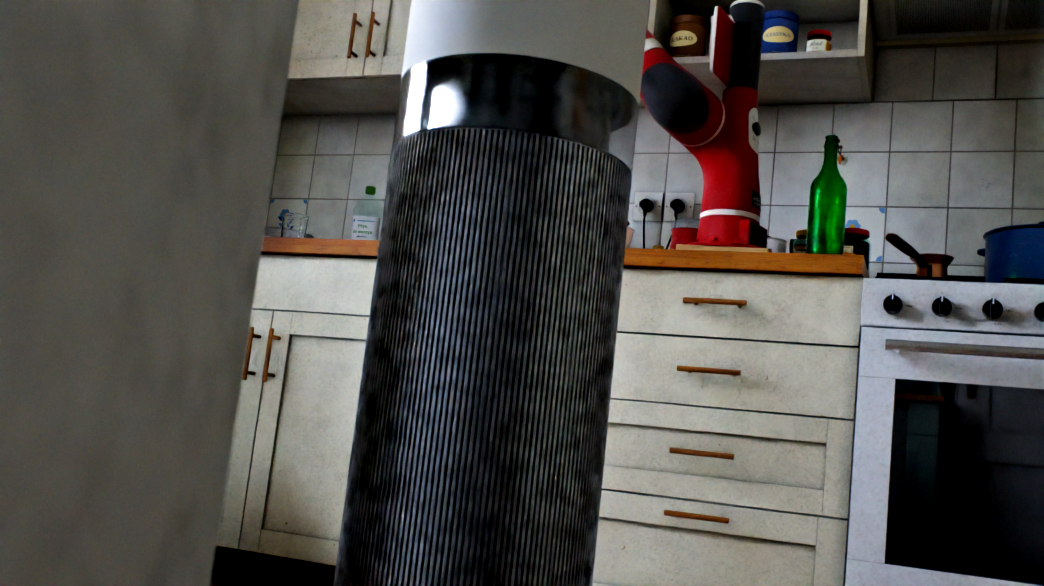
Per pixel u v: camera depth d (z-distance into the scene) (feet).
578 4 3.064
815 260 7.084
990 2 8.150
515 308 2.919
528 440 2.870
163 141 1.184
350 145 11.027
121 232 1.108
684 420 7.281
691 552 7.125
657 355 7.436
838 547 6.757
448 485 2.827
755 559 6.961
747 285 7.286
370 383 3.056
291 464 8.431
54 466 1.020
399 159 3.157
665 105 7.373
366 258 8.488
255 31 1.427
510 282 2.910
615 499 7.362
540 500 2.880
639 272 7.598
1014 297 6.534
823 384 6.976
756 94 7.842
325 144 11.150
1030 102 8.588
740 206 7.564
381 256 3.160
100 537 1.127
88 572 1.108
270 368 8.642
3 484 0.937
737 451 7.132
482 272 2.938
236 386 1.486
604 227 3.086
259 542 8.382
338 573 3.024
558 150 2.992
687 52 8.833
